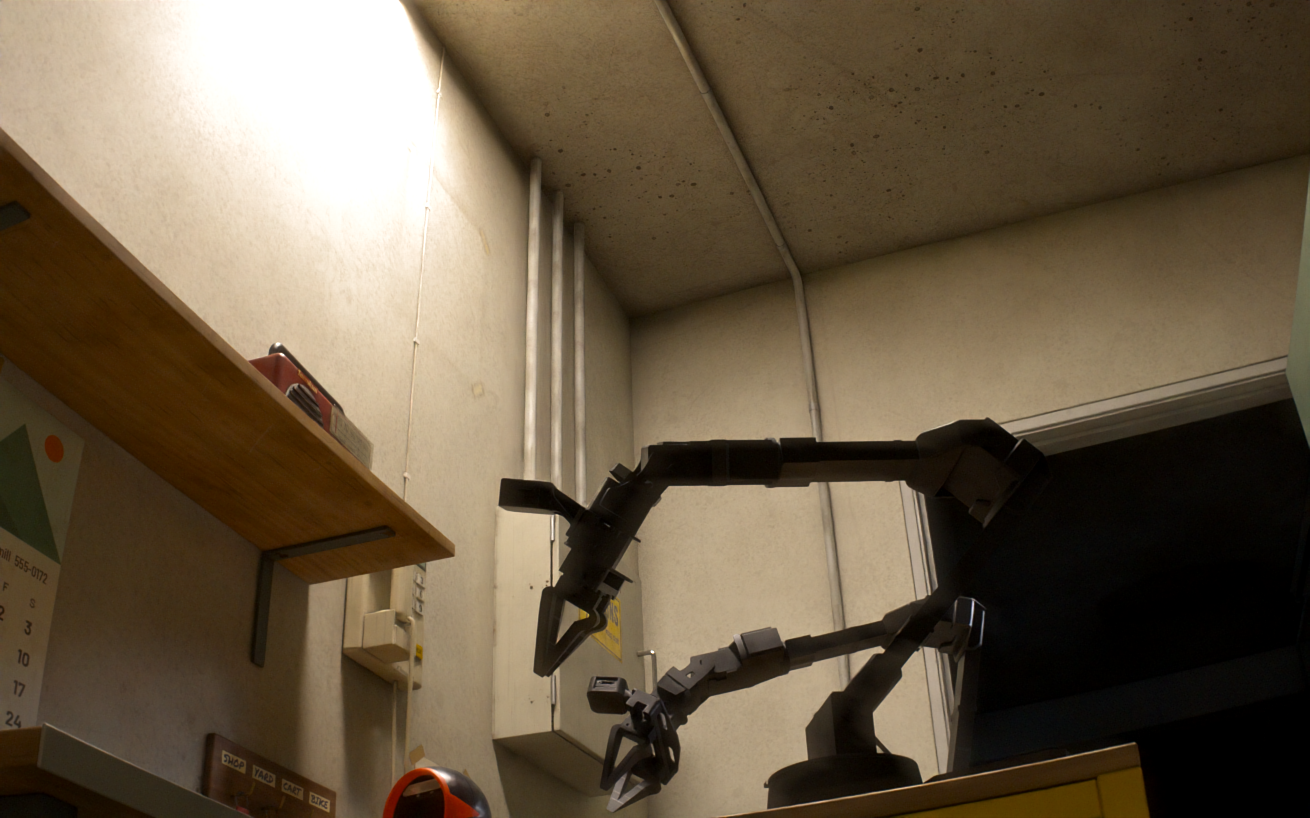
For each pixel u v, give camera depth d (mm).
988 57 2675
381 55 2301
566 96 2735
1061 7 2555
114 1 1540
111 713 1274
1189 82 2736
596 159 2903
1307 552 5476
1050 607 5948
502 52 2619
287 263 1845
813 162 2939
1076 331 2929
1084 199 3071
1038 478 1197
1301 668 6604
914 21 2588
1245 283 2828
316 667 1677
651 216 3075
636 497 1146
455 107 2590
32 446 1255
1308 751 8765
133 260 1145
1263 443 4747
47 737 610
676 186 2991
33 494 1241
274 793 1493
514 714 2119
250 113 1825
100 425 1356
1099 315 2928
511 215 2759
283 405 1345
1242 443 4736
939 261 3162
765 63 2678
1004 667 6587
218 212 1695
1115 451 4731
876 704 1024
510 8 2521
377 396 2021
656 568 3007
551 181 2957
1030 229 3115
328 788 1608
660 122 2814
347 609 1774
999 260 3102
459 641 2089
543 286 2849
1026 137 2885
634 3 2527
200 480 1464
